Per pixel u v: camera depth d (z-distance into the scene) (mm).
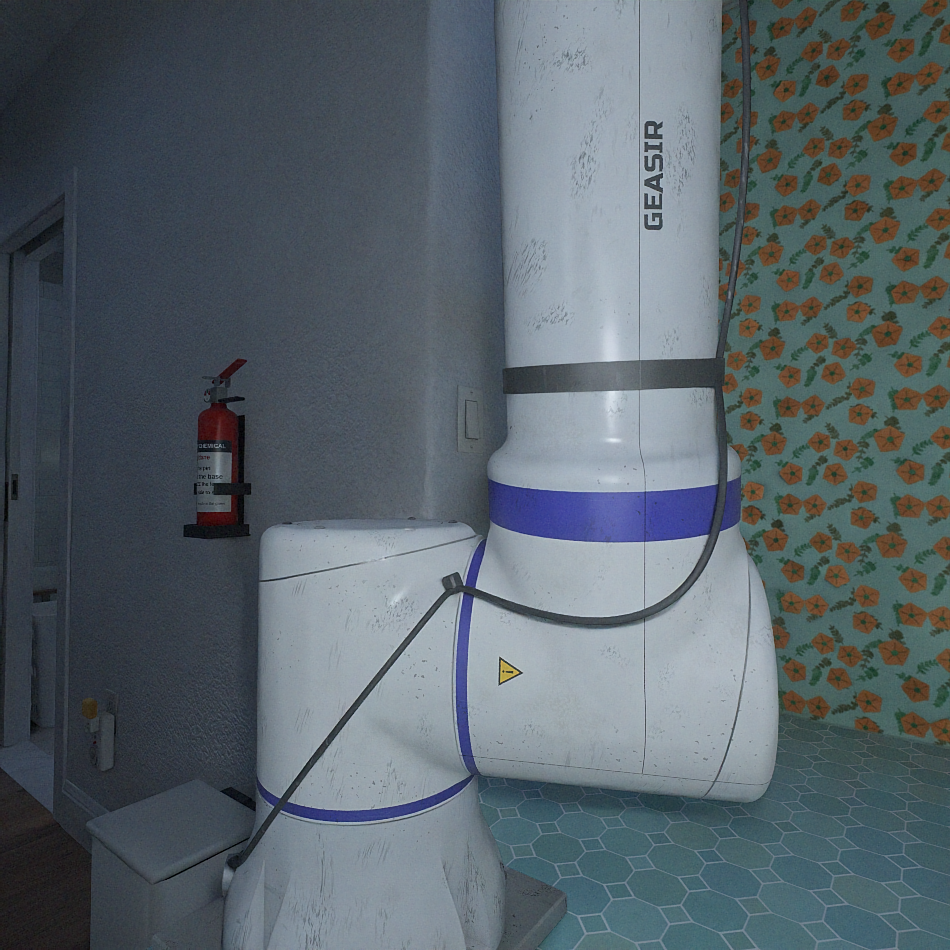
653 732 333
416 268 1035
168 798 1241
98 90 1882
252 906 386
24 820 1930
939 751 755
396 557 382
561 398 338
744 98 316
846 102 843
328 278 1178
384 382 1076
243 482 1338
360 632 375
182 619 1492
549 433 346
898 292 803
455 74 1075
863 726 815
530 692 347
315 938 359
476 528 1097
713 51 325
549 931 447
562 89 315
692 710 327
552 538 337
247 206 1357
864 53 832
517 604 336
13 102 2392
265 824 353
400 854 377
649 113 309
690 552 329
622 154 311
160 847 1072
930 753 749
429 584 385
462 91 1090
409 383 1039
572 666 341
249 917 384
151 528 1602
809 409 862
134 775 1629
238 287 1372
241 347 1359
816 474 855
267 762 397
